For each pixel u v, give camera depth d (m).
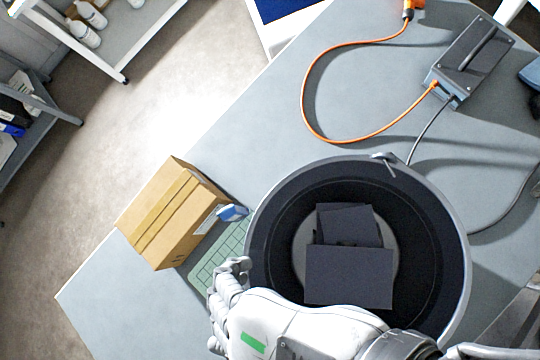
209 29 1.714
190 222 0.592
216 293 0.249
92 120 1.801
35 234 1.772
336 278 0.411
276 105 0.709
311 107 0.689
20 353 1.672
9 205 1.865
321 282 0.413
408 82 0.648
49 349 1.625
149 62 1.773
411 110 0.638
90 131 1.791
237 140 0.717
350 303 0.402
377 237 0.450
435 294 0.415
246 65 1.621
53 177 1.805
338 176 0.463
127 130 1.727
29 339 1.669
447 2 0.656
